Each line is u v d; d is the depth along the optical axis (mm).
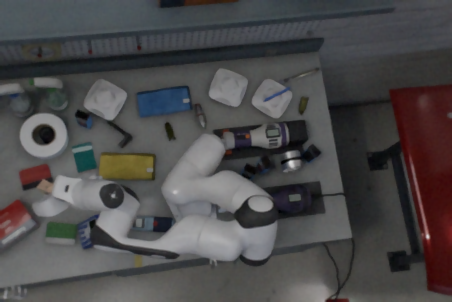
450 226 2472
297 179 2374
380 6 1637
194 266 3011
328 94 3184
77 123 2332
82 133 2326
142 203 2291
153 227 2247
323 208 2351
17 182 2261
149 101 2355
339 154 3363
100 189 1710
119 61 2312
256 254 1771
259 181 2356
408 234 3060
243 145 2312
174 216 2284
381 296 3215
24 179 2258
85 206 1764
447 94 2594
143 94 2360
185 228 1722
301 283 3186
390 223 3307
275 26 2217
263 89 2414
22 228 2179
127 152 2327
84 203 1752
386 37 2529
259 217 1701
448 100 2588
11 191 2252
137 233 2264
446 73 3130
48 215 1824
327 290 3192
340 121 3407
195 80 2420
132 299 3080
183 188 1924
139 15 1577
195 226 1717
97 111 2339
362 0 1652
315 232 2335
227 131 2340
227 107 2409
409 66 2935
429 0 2246
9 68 2260
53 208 1822
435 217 2482
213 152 1967
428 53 2797
